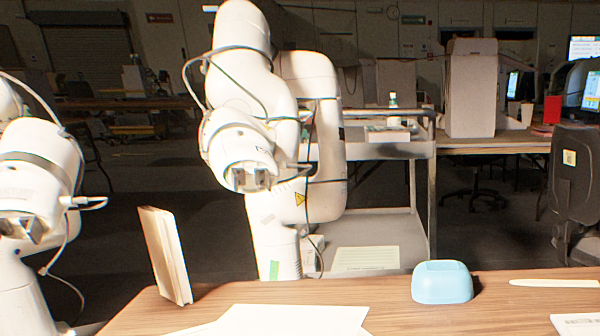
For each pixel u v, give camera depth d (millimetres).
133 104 6482
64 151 603
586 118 4564
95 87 16758
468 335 702
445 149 2707
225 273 3169
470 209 4527
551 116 3755
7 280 726
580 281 869
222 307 789
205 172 6504
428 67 10842
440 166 6876
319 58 845
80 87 8425
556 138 2026
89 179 6085
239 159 596
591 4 13008
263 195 882
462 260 3378
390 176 6204
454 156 4511
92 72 16564
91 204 4893
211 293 840
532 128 3433
